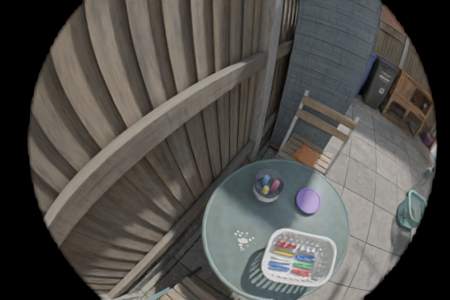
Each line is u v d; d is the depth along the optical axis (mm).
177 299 443
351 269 756
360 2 400
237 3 403
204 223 503
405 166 1390
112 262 405
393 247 735
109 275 389
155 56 303
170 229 736
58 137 173
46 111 133
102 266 346
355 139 1745
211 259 420
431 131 1518
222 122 714
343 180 1357
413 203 980
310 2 593
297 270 371
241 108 810
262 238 468
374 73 1931
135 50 250
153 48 287
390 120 2115
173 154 518
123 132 315
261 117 993
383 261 680
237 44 529
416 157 1476
